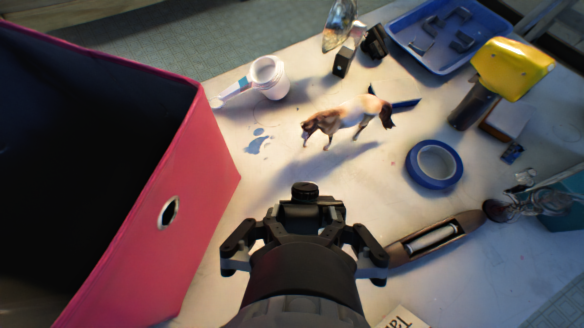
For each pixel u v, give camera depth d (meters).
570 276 0.477
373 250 0.202
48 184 0.422
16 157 0.370
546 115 0.620
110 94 0.361
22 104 0.359
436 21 0.729
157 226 0.261
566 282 0.473
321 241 0.199
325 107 0.606
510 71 0.444
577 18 1.065
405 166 0.551
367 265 0.195
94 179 0.499
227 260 0.198
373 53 0.657
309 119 0.412
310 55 0.672
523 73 0.433
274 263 0.149
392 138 0.579
